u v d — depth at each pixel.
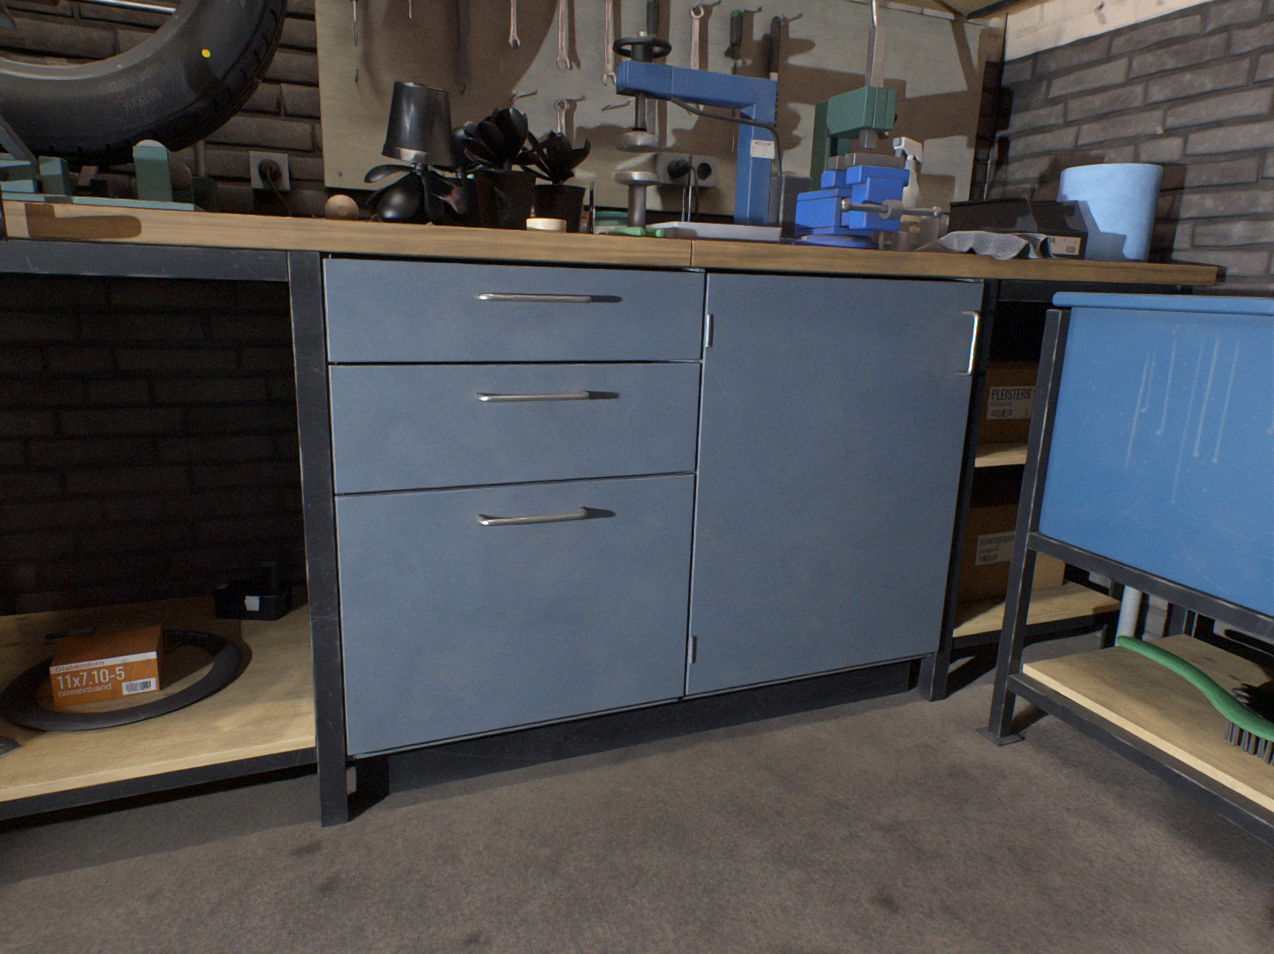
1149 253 1.861
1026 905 1.136
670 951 1.036
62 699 1.261
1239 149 1.672
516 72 1.735
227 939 1.035
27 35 1.438
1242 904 1.155
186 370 1.646
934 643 1.631
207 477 1.698
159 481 1.667
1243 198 1.670
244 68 1.130
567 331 1.205
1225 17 1.686
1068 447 1.368
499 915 1.085
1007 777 1.431
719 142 1.940
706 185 1.903
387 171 1.154
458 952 1.024
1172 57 1.789
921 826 1.292
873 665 1.609
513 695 1.303
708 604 1.406
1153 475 1.234
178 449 1.666
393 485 1.159
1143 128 1.857
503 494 1.223
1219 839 1.290
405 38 1.643
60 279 1.532
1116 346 1.279
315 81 1.616
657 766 1.426
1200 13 1.732
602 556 1.309
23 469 1.577
